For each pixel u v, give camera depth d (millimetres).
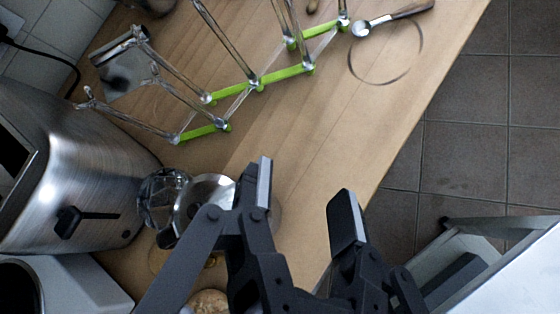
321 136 423
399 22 425
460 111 1205
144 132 512
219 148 464
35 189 301
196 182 294
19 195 305
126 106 535
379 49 425
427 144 1215
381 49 424
